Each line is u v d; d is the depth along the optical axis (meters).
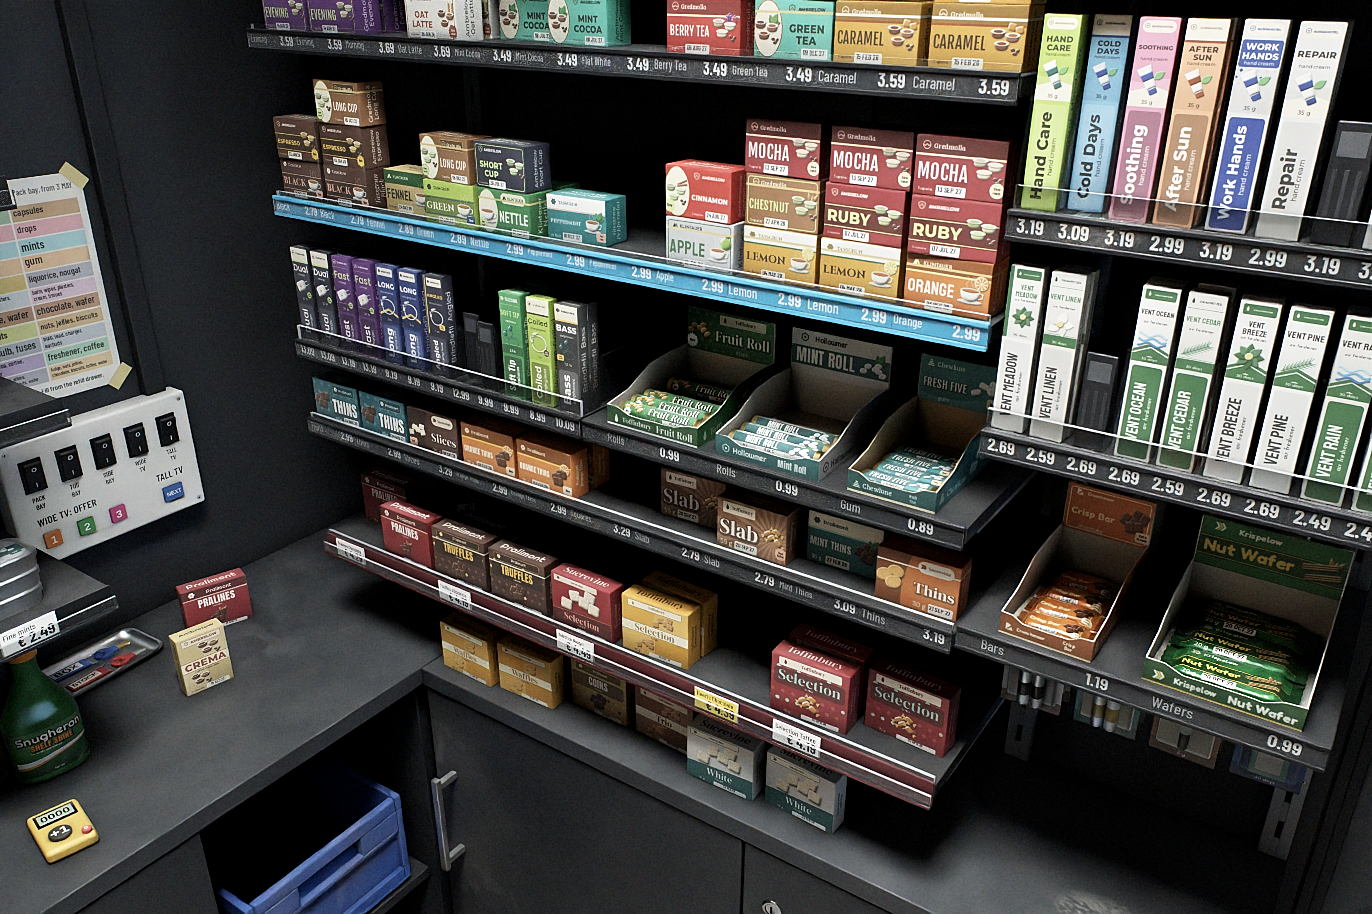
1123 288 1.116
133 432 1.537
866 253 0.950
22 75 1.354
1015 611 1.029
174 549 1.687
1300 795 1.180
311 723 1.430
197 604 1.599
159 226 1.545
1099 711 1.110
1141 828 1.261
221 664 1.501
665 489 1.219
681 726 1.362
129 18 1.443
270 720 1.435
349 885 1.605
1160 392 0.839
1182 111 0.764
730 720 1.219
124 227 1.486
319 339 1.426
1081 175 0.831
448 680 1.516
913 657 1.293
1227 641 0.960
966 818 1.275
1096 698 1.106
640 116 1.377
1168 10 1.007
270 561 1.813
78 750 1.346
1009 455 0.920
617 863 1.443
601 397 1.232
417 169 1.275
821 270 0.980
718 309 1.411
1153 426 0.850
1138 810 1.288
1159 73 0.764
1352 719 1.147
